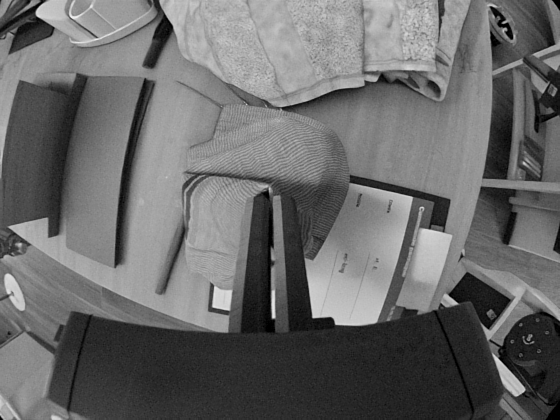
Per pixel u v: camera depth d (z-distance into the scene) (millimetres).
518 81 789
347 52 144
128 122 188
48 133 165
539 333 192
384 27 136
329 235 213
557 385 101
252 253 68
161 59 194
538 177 838
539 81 908
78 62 190
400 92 199
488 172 1097
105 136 190
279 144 165
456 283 425
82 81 188
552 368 129
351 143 206
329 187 198
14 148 126
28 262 1169
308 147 167
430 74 168
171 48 193
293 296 54
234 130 188
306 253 208
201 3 147
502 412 1280
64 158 202
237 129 189
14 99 109
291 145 165
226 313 223
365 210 210
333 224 211
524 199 976
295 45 146
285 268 62
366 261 216
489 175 1099
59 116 173
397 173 209
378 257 216
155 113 201
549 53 491
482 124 201
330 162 175
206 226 175
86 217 199
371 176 209
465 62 192
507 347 237
